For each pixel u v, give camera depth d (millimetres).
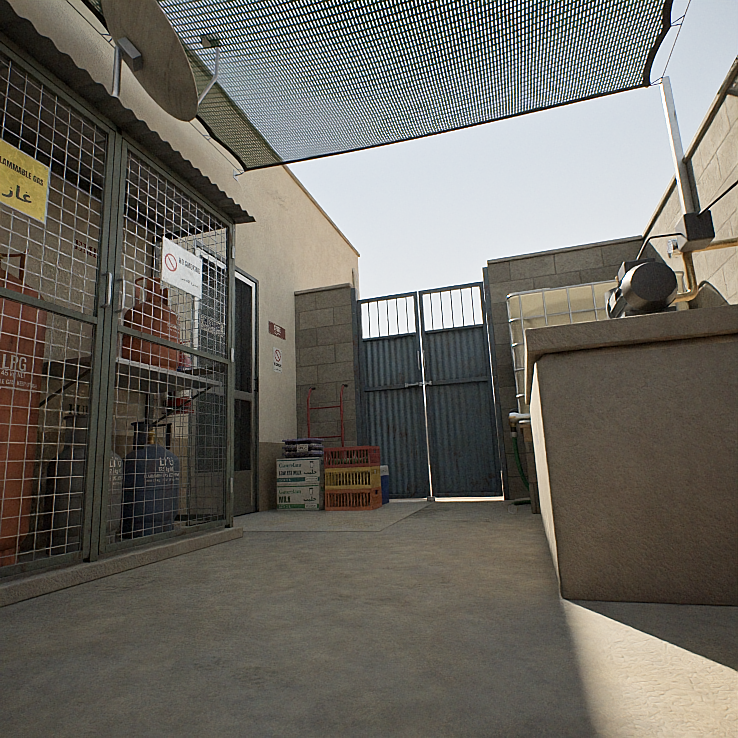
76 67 1829
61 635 1179
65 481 2037
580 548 1288
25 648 1100
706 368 1266
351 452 4128
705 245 1576
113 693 856
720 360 1259
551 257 4438
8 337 1766
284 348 4868
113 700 829
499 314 4499
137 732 724
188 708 790
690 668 852
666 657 901
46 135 2260
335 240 6682
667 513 1240
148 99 3290
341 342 4955
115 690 867
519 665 895
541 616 1160
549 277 4413
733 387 1241
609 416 1319
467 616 1184
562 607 1220
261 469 4214
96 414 1895
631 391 1312
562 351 1409
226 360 2786
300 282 5408
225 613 1297
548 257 4446
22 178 1702
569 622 1110
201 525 2431
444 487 4447
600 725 688
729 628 1030
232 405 2799
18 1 2432
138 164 2274
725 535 1194
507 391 4362
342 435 4564
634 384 1313
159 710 788
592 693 780
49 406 2374
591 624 1091
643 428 1289
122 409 2808
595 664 885
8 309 1779
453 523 2873
